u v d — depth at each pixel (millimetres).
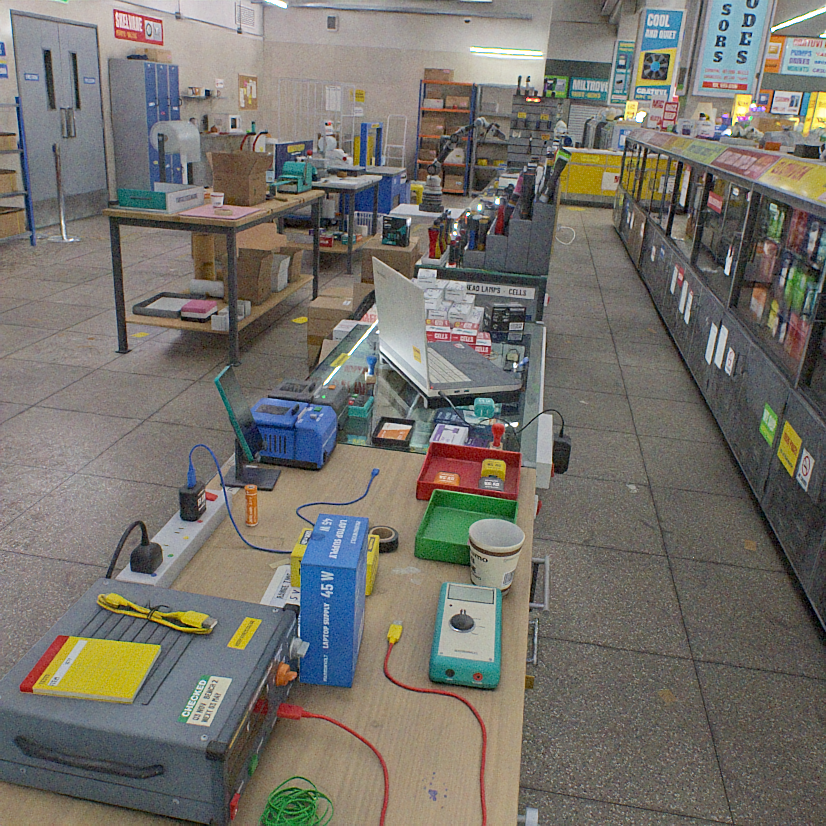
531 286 2912
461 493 1272
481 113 13426
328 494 1312
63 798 722
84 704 700
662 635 2469
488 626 948
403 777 771
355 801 741
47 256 7133
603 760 1973
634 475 3561
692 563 2883
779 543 3061
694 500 3364
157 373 4418
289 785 753
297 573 1048
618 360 5218
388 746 808
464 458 1457
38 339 4856
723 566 2877
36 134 8181
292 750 794
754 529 3155
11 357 4514
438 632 933
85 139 9064
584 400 4449
